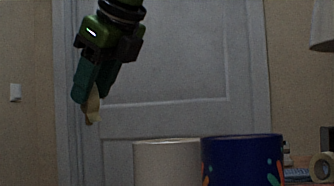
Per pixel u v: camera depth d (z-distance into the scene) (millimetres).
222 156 413
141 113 2130
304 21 1764
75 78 669
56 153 2216
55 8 2217
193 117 2031
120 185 2172
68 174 2176
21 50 2181
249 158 406
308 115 1755
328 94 1725
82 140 2255
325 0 420
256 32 1829
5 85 2063
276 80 1807
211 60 2004
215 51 1999
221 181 414
